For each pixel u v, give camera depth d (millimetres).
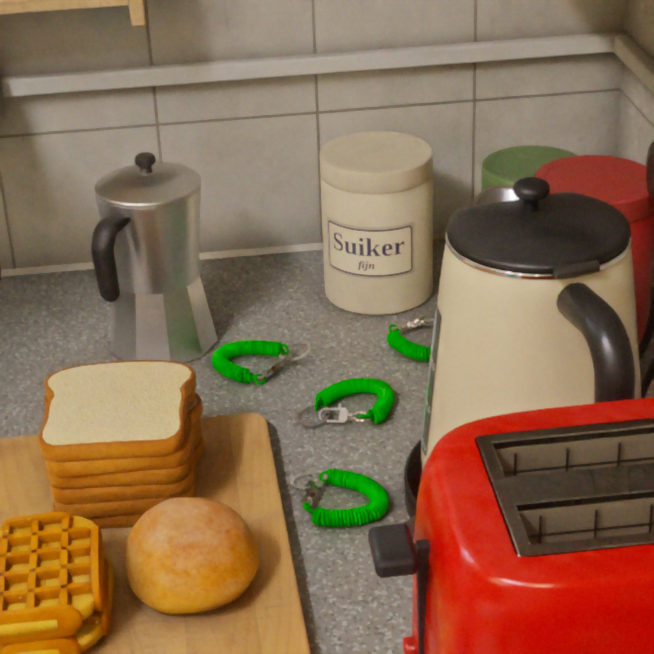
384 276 1259
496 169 1262
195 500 926
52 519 932
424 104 1349
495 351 903
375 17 1302
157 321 1197
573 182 1144
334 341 1241
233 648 878
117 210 1149
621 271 898
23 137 1316
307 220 1391
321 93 1331
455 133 1367
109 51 1287
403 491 1043
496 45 1315
